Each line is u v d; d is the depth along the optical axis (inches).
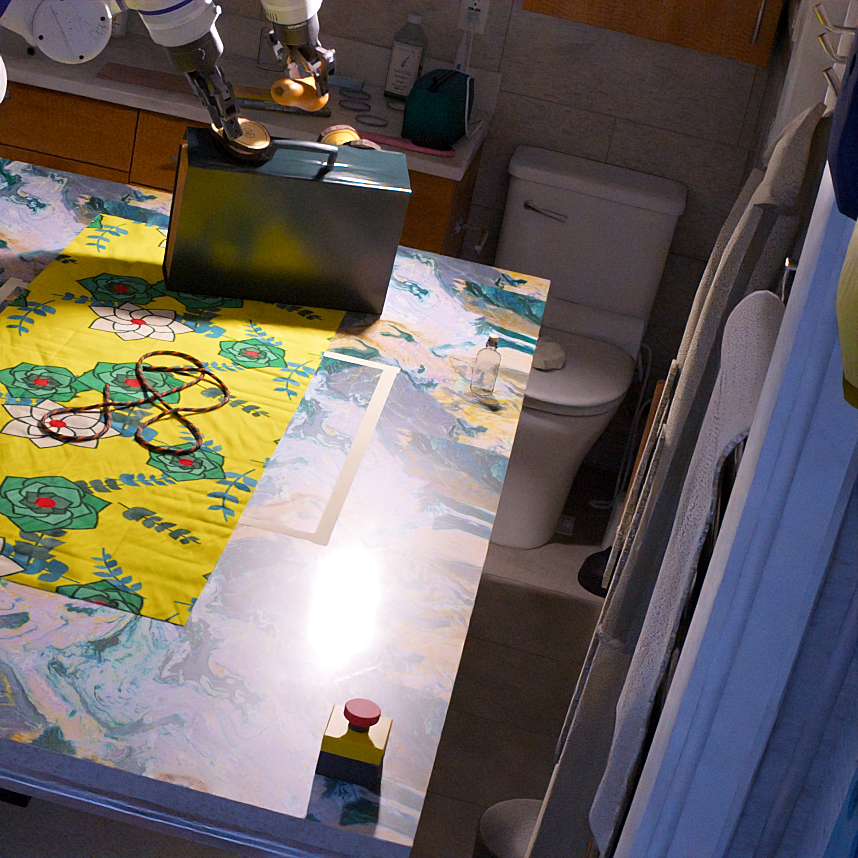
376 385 122.56
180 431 112.51
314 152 129.28
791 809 53.62
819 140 78.18
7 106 175.95
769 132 147.08
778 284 78.98
